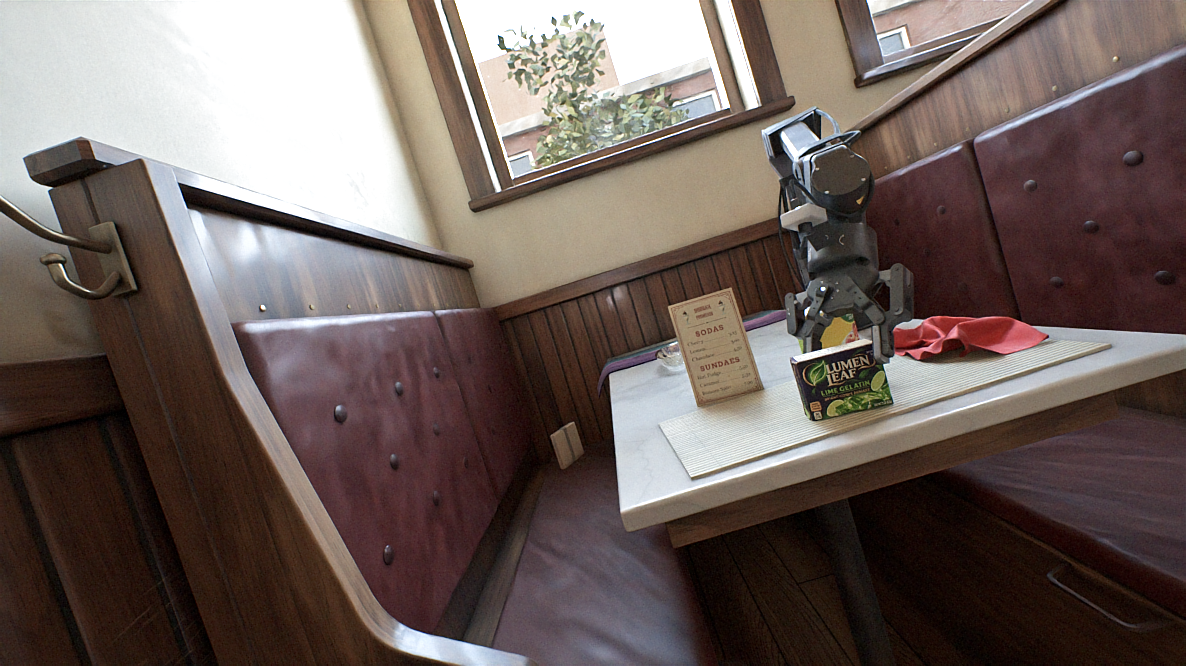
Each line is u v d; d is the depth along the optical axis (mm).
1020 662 734
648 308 1526
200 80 659
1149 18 636
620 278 1505
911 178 1089
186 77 634
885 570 1151
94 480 385
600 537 883
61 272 345
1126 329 735
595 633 630
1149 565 477
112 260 387
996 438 461
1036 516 597
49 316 393
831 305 492
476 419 991
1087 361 420
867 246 478
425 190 1528
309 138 906
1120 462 640
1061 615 621
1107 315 756
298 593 403
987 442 462
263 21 873
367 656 405
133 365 396
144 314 394
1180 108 593
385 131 1339
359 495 531
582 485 1170
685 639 571
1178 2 604
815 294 506
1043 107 762
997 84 873
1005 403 400
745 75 1510
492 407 1126
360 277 799
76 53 489
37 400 352
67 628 341
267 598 404
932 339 589
